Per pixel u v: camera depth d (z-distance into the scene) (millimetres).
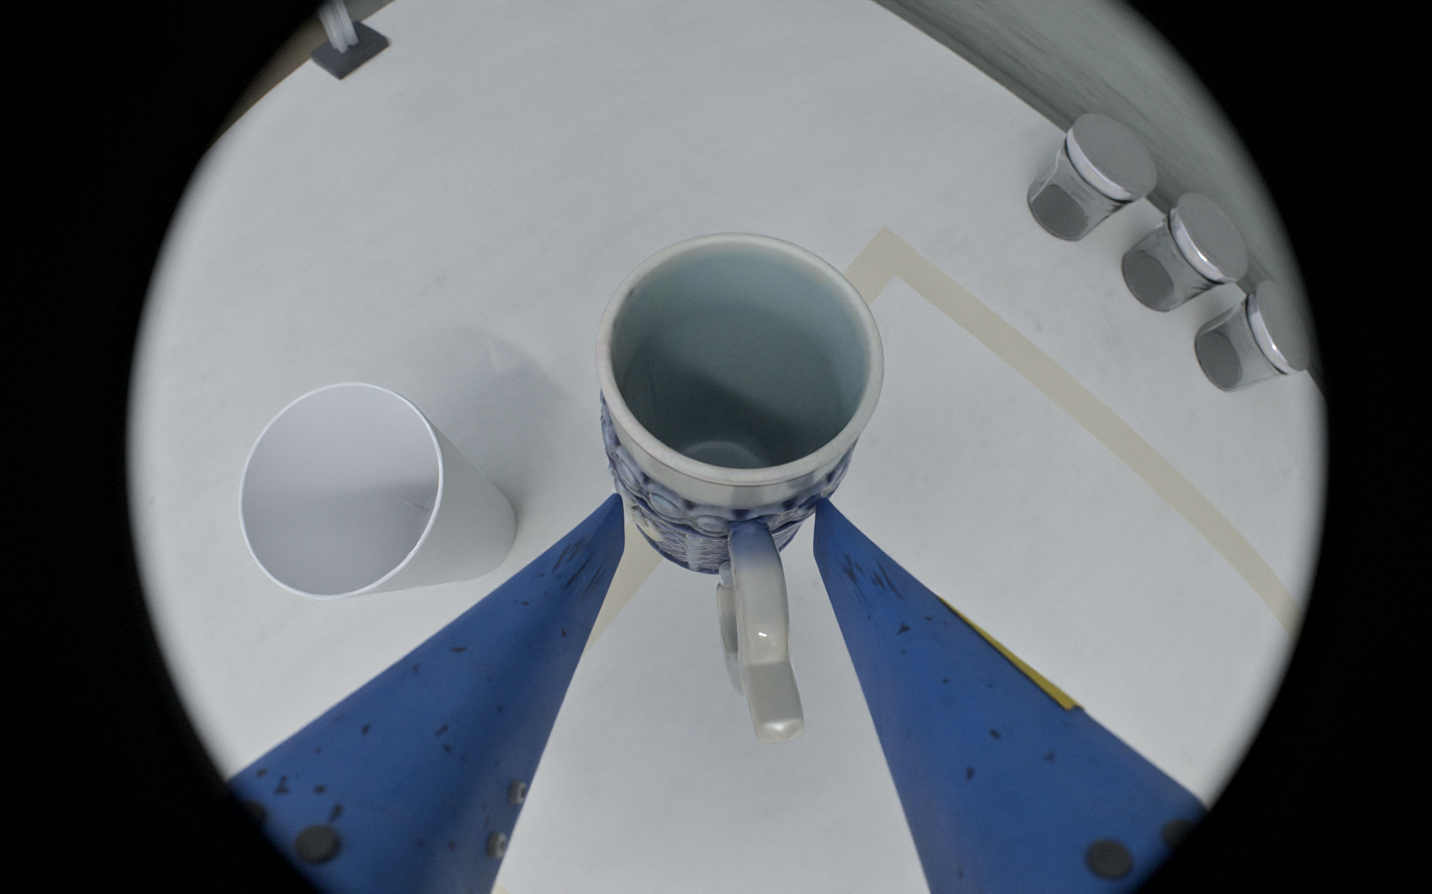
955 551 361
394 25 432
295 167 381
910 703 69
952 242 430
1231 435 419
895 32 498
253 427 326
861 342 128
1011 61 504
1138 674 353
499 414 349
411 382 347
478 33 437
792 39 475
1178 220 373
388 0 1185
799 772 313
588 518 121
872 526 359
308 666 294
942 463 377
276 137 387
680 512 133
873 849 305
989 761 53
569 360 364
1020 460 385
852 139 448
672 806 300
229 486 314
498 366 357
